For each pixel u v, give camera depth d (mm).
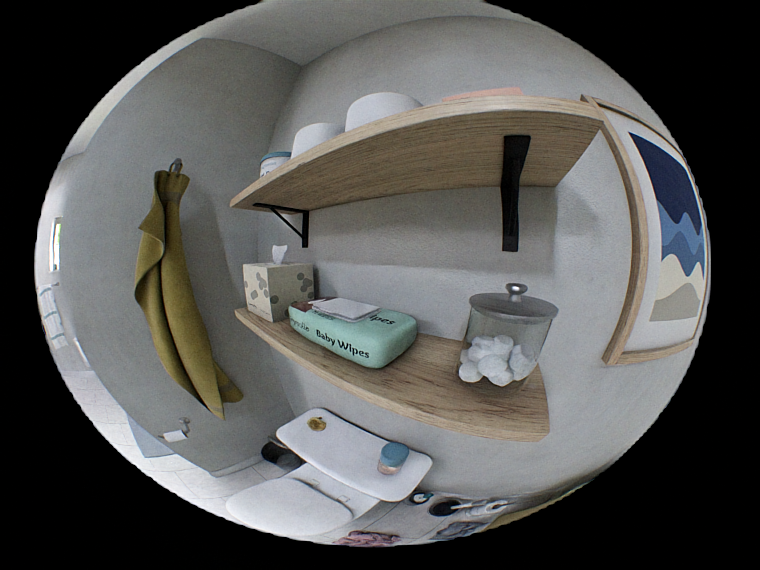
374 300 343
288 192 269
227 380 442
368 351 183
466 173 182
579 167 131
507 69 115
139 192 237
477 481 179
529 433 64
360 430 397
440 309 275
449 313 267
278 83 443
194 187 385
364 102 151
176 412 258
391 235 311
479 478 181
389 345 186
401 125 106
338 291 393
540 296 192
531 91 120
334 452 293
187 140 300
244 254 573
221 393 416
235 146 450
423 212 275
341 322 220
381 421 372
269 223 547
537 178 153
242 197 277
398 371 187
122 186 178
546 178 146
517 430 72
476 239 237
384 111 146
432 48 165
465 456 232
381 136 121
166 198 280
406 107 147
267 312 315
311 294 395
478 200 227
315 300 316
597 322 138
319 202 345
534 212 187
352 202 350
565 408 137
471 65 150
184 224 387
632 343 82
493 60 116
